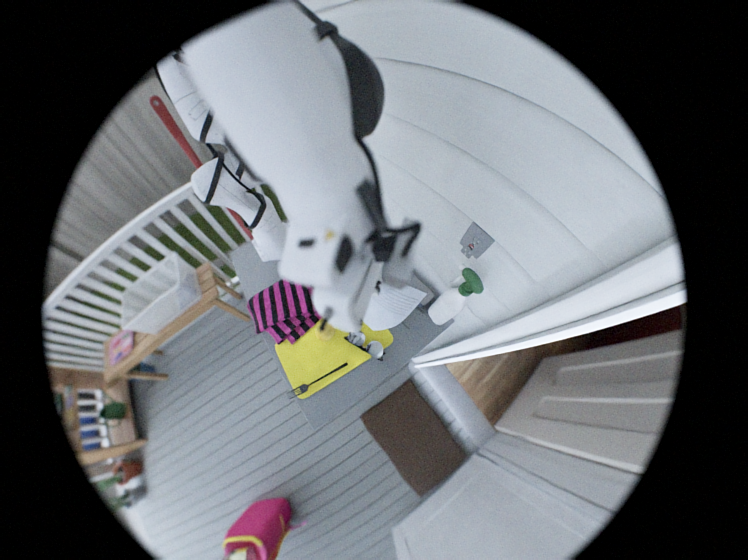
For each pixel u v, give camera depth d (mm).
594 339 1216
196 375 1149
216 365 1188
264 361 1217
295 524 820
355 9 183
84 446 680
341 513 865
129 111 685
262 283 632
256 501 854
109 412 772
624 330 949
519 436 837
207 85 51
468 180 307
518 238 289
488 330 464
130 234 577
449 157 307
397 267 175
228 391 1124
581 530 263
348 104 126
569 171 162
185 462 903
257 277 642
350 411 1115
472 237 380
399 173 448
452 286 538
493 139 220
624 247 147
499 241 326
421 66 213
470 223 367
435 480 935
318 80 65
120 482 664
